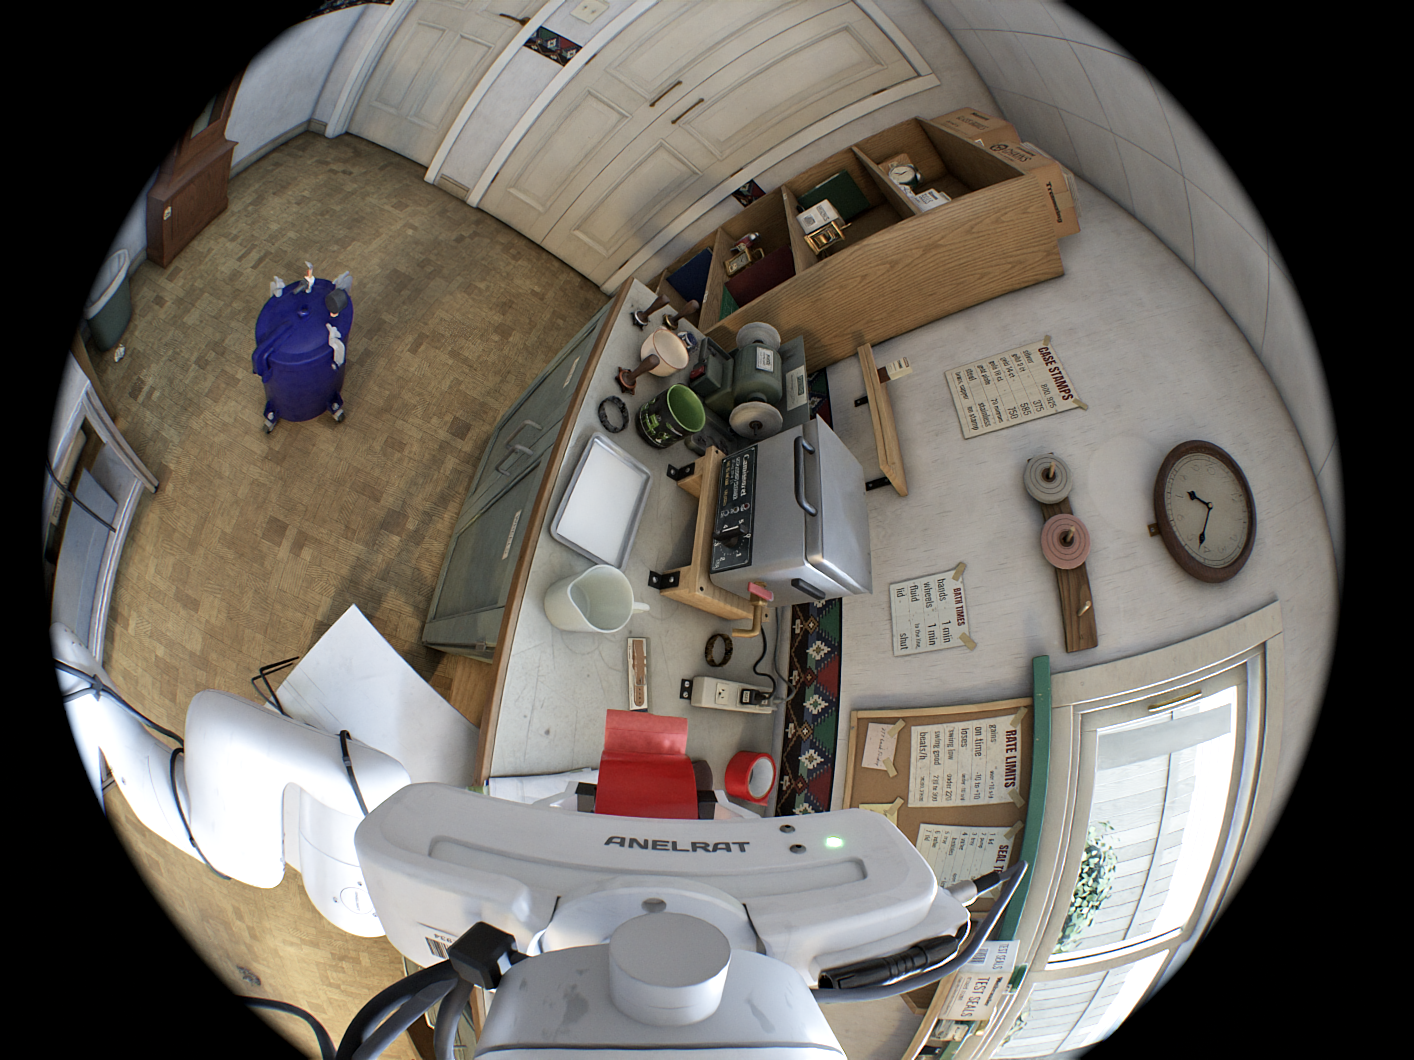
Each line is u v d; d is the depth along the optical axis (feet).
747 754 2.271
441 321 4.216
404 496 3.661
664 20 1.984
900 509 2.618
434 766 1.431
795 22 1.848
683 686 2.147
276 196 1.958
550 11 1.599
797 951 0.222
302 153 2.007
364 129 2.684
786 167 4.092
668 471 2.446
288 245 2.396
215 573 1.905
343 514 3.119
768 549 1.805
